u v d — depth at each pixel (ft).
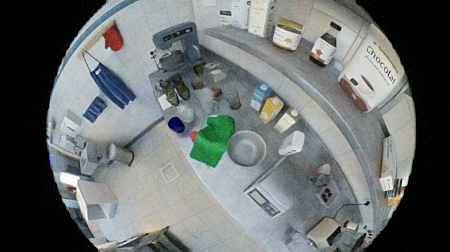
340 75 0.643
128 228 2.774
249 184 1.864
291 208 1.630
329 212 1.446
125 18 0.777
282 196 1.536
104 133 3.073
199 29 2.659
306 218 1.488
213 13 1.689
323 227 1.116
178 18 1.986
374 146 0.449
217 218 3.822
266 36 0.979
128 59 2.081
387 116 0.401
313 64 0.789
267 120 2.177
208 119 2.177
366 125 0.534
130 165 4.381
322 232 1.000
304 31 0.870
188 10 1.866
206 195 4.256
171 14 1.704
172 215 3.734
